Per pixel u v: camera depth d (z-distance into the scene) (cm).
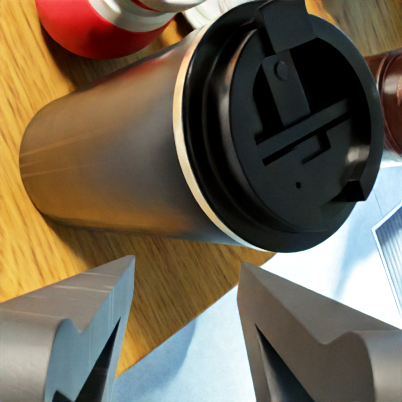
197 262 40.4
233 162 19.6
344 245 189.6
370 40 51.4
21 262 33.5
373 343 8.0
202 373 157.6
